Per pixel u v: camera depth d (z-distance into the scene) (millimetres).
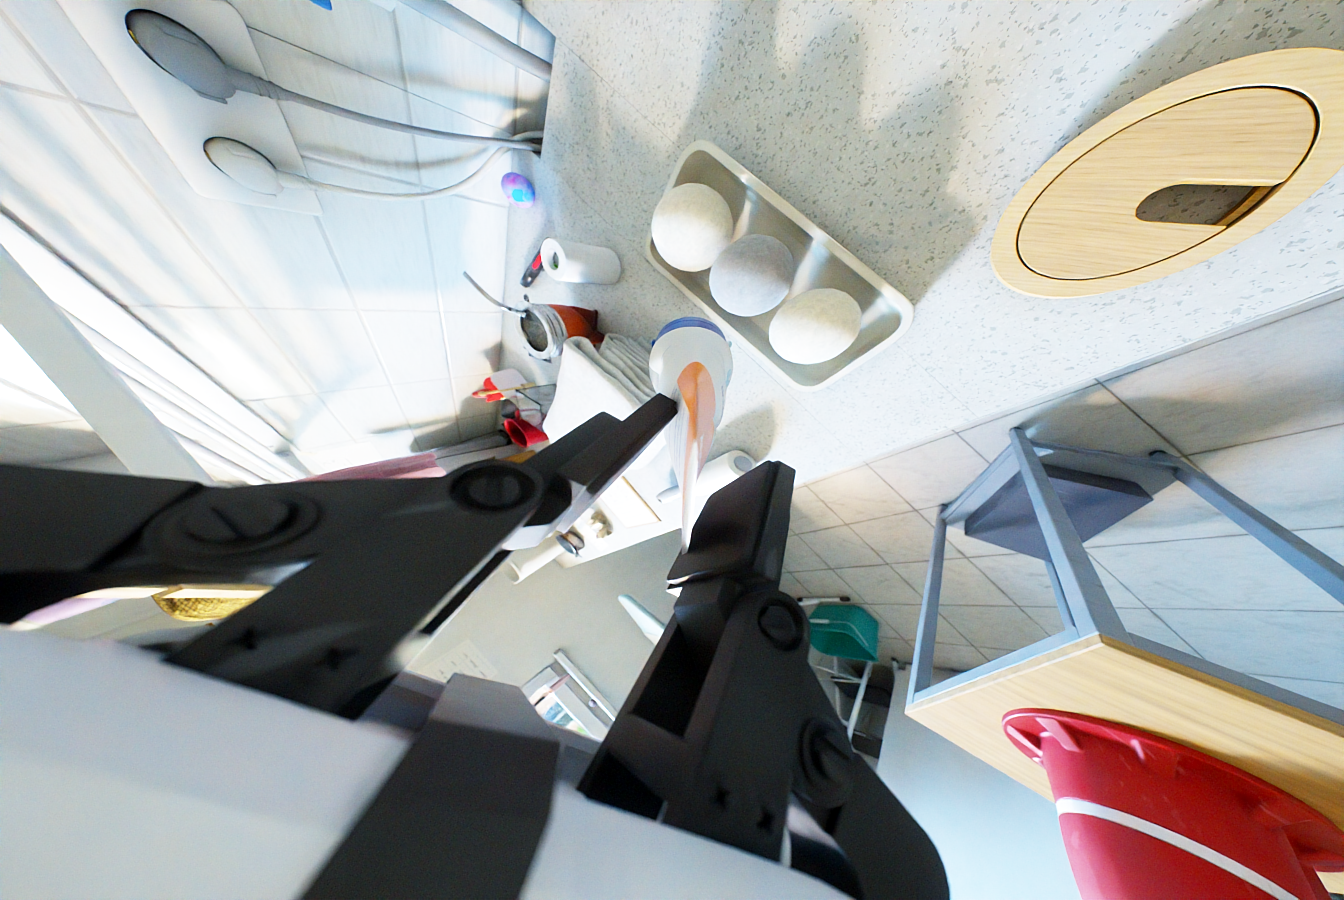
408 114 290
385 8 222
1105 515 682
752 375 332
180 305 328
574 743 51
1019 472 791
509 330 578
